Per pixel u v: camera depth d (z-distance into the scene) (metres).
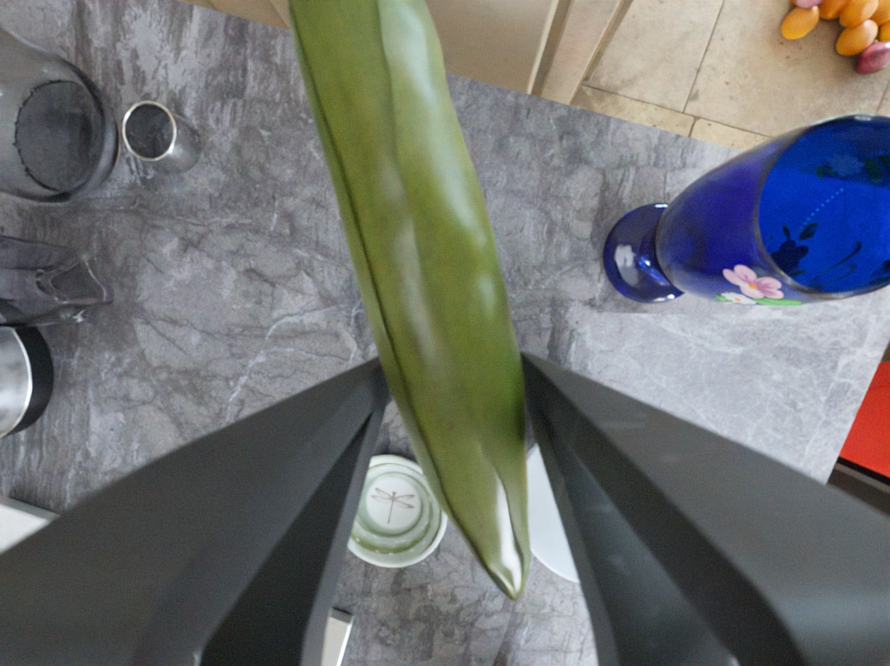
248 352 0.319
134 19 0.299
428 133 0.076
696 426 0.056
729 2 0.919
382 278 0.077
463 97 0.285
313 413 0.064
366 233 0.077
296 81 0.294
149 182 0.311
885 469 0.590
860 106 0.919
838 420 0.287
